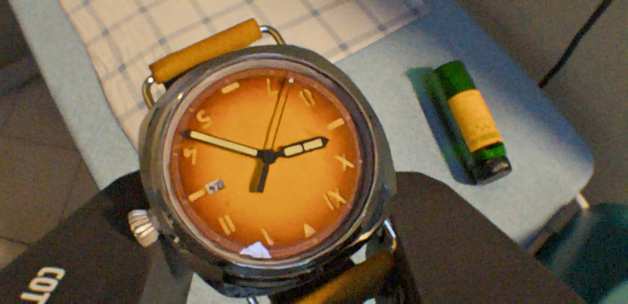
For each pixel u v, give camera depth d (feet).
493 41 1.335
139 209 0.267
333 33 1.261
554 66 1.191
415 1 1.352
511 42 1.401
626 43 1.049
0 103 4.124
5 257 3.533
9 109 4.110
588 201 1.447
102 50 1.158
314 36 1.249
